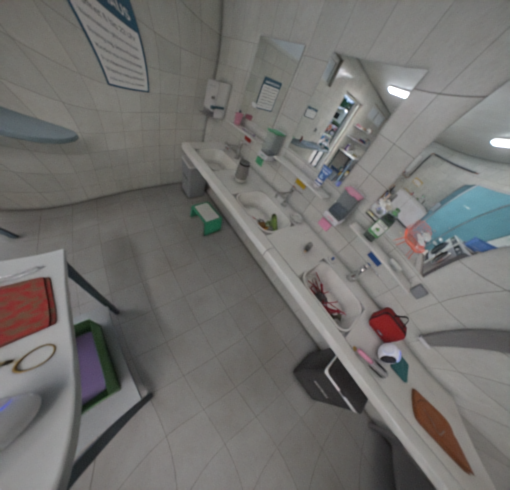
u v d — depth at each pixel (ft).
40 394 1.146
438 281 2.181
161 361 3.608
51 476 1.018
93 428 2.144
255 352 4.500
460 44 1.552
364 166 2.670
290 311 5.650
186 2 3.344
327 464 3.172
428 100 1.713
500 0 1.459
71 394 1.176
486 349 1.938
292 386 4.168
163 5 3.230
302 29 2.460
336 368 3.159
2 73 3.020
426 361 2.567
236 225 6.807
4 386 1.143
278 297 5.837
